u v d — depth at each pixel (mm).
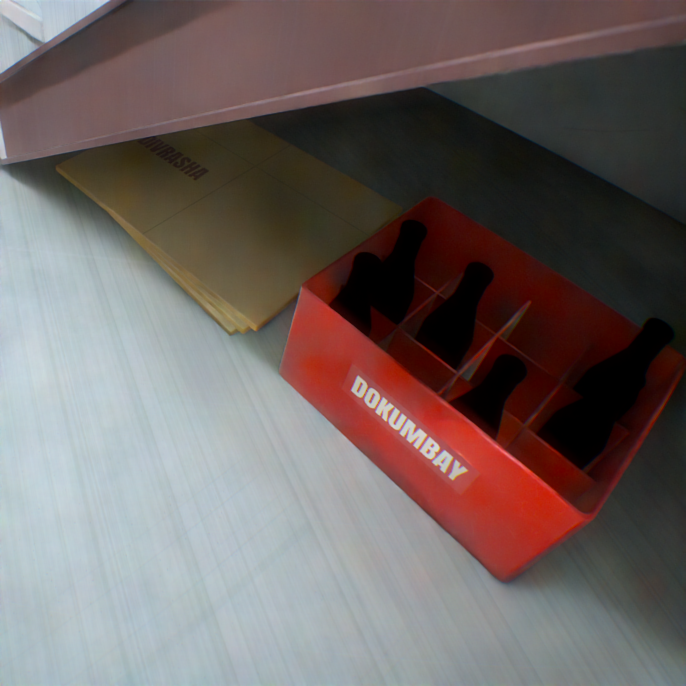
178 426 709
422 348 646
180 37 523
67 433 705
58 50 731
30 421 718
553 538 477
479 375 694
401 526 608
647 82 916
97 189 991
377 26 356
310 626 540
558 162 1082
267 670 513
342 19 376
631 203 988
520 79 1107
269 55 443
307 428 701
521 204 993
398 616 541
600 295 834
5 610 559
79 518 629
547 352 693
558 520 465
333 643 527
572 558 565
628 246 908
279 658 520
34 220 991
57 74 761
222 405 729
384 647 521
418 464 595
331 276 683
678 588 527
